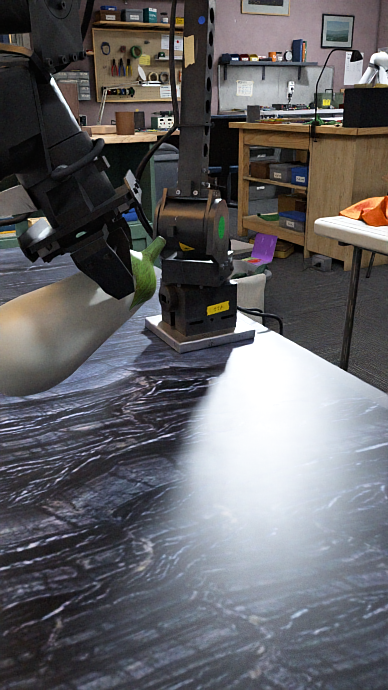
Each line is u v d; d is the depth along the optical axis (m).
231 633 0.392
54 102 0.424
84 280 0.461
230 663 0.371
